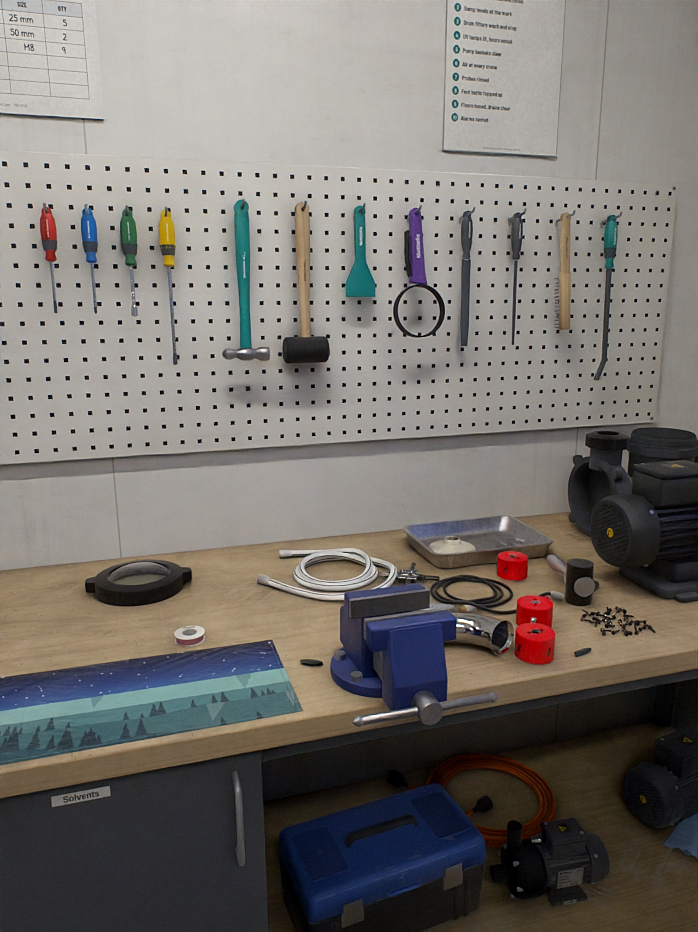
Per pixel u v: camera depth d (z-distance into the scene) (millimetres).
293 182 1530
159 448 1574
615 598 1388
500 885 1574
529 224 1711
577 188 1726
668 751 1738
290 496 1714
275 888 1569
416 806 1562
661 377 1952
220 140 1491
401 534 1771
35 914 978
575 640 1219
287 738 997
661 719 2147
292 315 1594
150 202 1457
